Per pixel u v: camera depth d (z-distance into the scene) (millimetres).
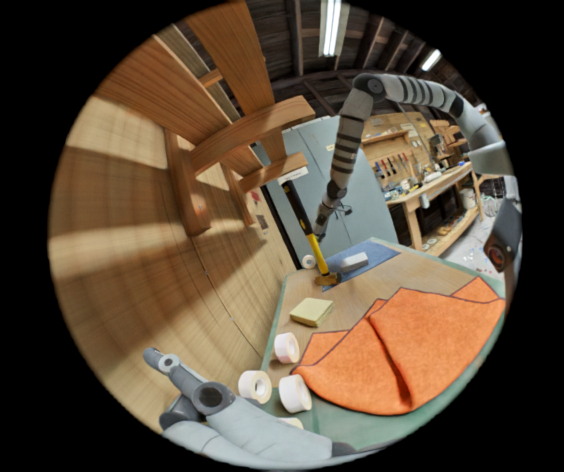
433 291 162
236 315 263
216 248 306
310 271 581
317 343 211
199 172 262
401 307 181
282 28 540
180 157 216
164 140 216
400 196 1131
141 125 142
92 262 55
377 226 1133
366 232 1148
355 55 1049
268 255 658
